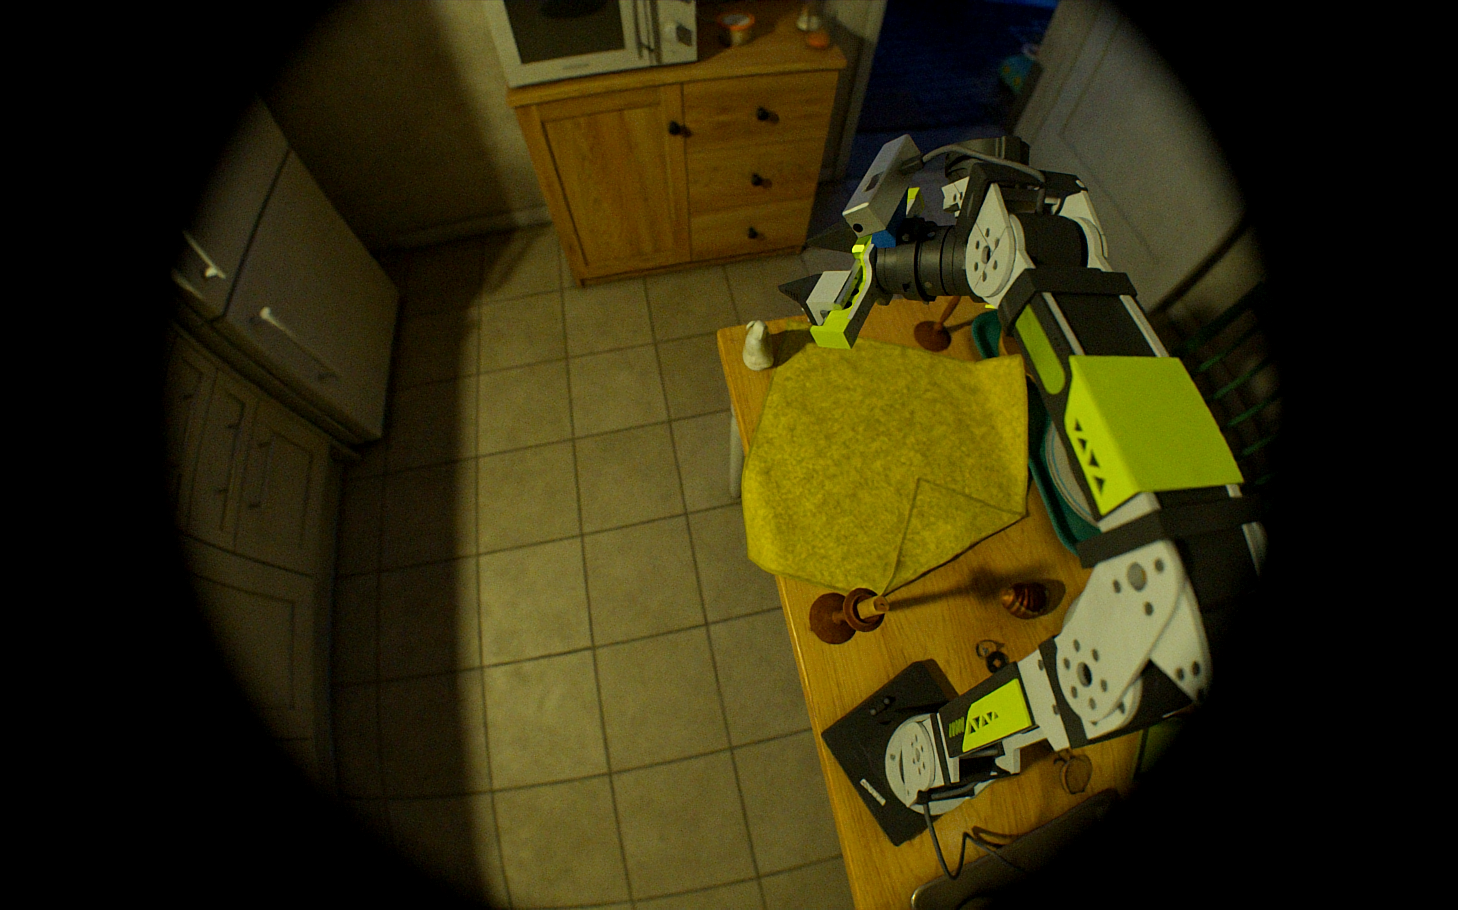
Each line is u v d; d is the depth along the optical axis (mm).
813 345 756
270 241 1051
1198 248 1375
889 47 2612
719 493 1431
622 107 1195
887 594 593
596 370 1617
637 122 1249
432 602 1280
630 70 1148
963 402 713
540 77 1094
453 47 1285
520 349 1653
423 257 1850
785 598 592
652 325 1703
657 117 1248
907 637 570
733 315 1723
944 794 381
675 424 1530
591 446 1495
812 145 1413
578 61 1082
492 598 1291
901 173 358
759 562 638
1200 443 201
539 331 1687
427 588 1297
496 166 1665
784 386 720
